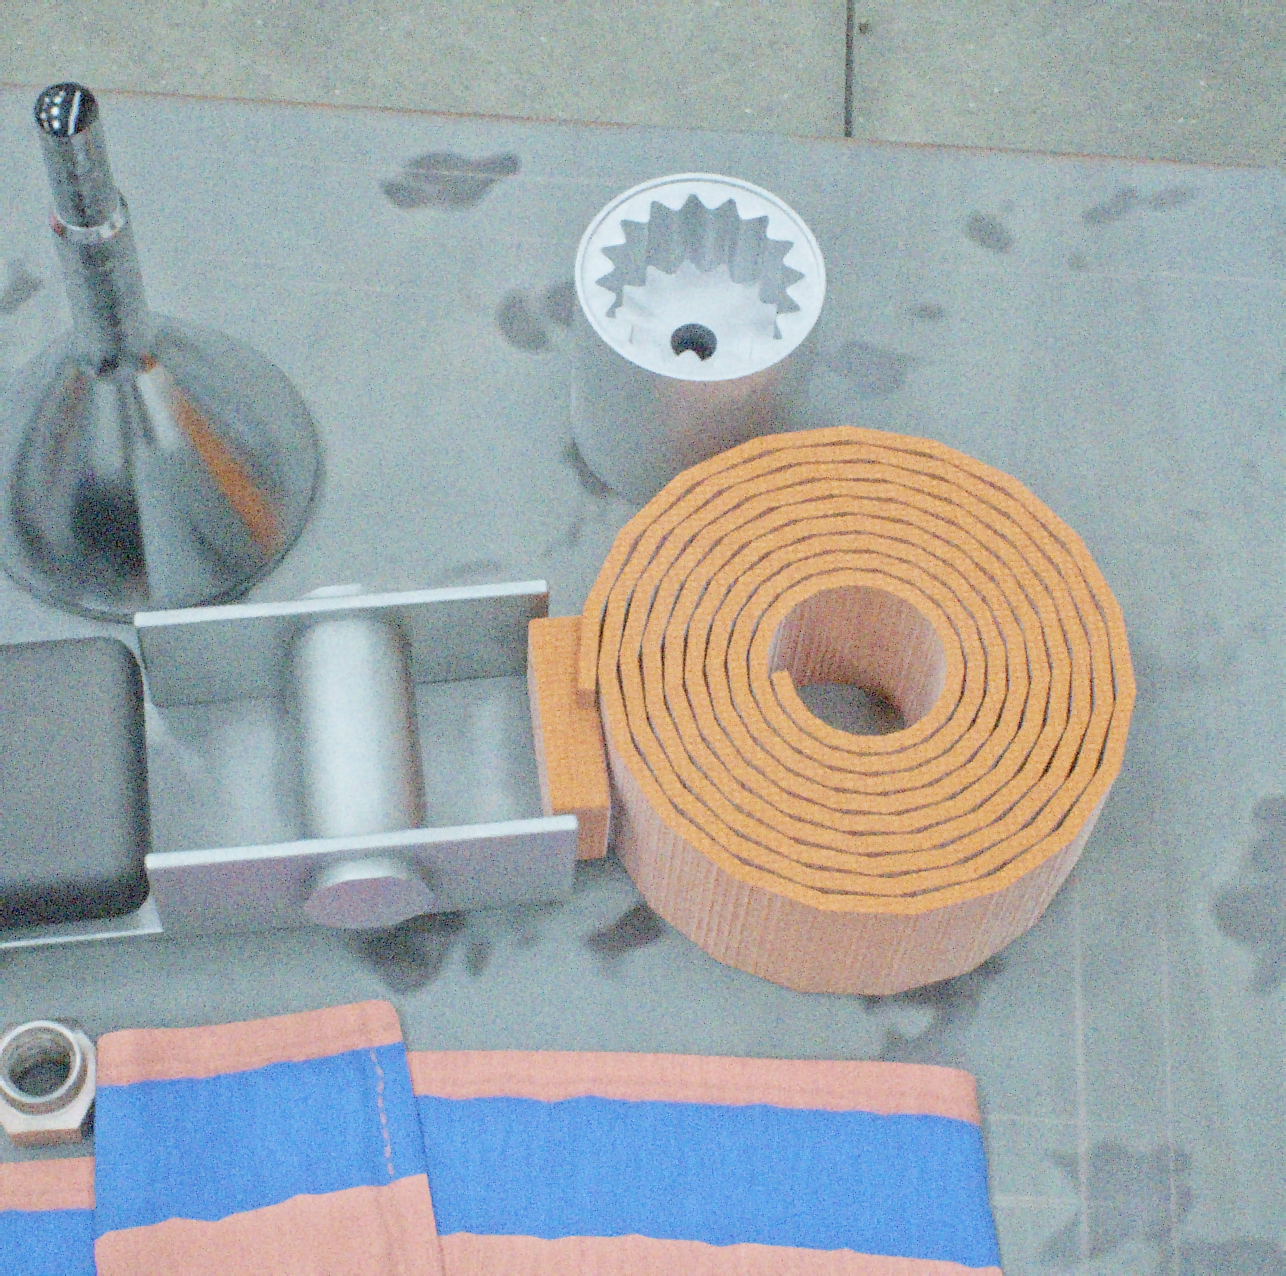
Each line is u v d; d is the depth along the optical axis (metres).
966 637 0.475
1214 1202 0.469
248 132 0.563
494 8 1.541
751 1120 0.469
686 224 0.513
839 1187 0.463
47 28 1.521
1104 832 0.499
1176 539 0.528
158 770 0.492
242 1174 0.460
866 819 0.458
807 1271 0.458
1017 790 0.462
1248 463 0.536
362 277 0.547
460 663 0.497
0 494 0.507
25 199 0.553
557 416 0.535
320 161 0.560
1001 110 1.523
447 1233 0.458
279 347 0.539
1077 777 0.464
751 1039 0.478
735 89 1.522
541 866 0.470
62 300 0.542
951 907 0.453
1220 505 0.532
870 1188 0.463
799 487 0.487
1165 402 0.542
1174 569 0.525
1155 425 0.539
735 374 0.486
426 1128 0.466
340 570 0.517
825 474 0.488
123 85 1.506
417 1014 0.478
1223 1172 0.471
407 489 0.526
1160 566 0.525
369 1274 0.453
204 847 0.485
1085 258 0.557
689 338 0.520
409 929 0.485
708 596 0.476
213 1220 0.455
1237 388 0.544
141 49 1.517
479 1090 0.470
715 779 0.460
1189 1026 0.483
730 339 0.515
